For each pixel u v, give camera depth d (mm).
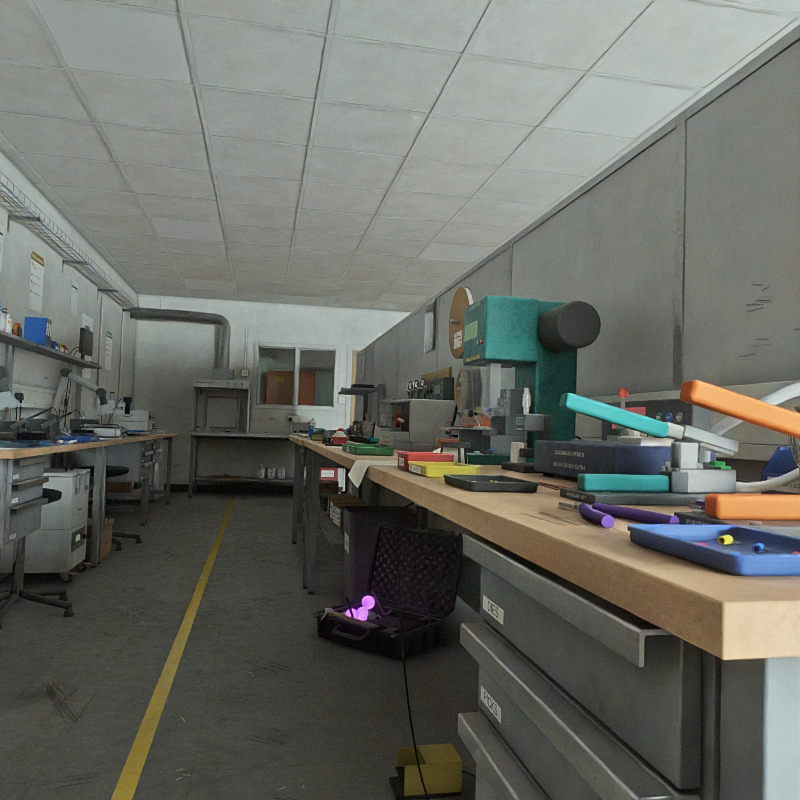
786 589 391
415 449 2484
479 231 5727
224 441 9223
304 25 2856
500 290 2999
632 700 491
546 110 3541
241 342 9312
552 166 4281
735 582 406
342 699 2348
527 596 687
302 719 2178
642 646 439
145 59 3168
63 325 5811
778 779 392
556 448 1271
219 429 9072
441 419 2879
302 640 2977
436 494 937
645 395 1733
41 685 2386
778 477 1009
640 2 2634
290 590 3869
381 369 5951
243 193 4969
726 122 1547
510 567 665
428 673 2624
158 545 5133
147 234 6150
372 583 3330
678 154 1718
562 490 917
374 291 8393
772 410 627
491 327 1778
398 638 2736
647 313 1836
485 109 3551
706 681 439
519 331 1793
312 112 3649
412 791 1726
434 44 2967
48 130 3987
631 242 1931
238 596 3698
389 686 2480
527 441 1856
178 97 3528
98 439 4112
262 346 9418
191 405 9155
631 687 493
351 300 9038
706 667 440
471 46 2968
